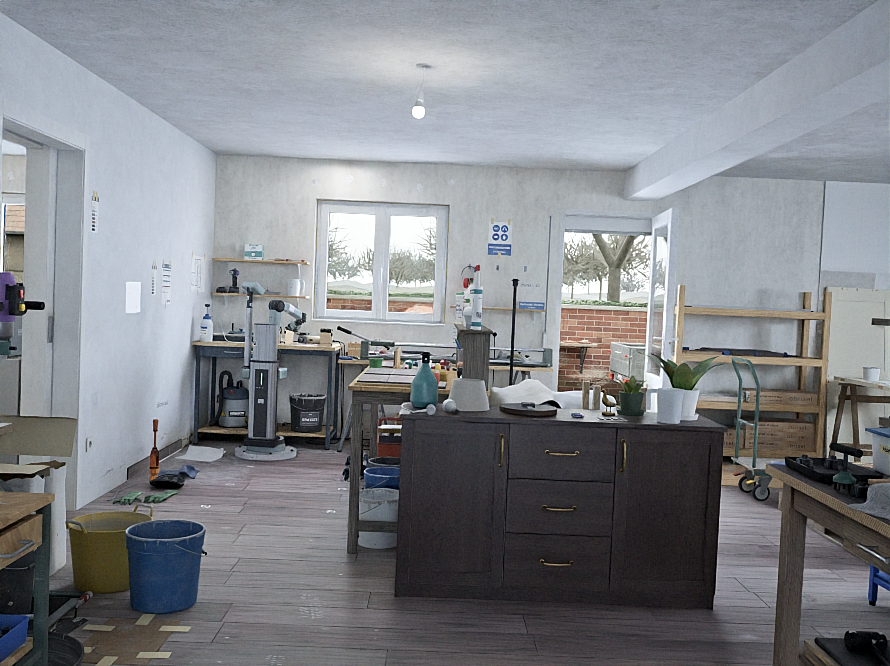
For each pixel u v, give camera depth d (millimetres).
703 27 3645
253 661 2982
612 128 5785
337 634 3251
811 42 3784
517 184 7628
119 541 3567
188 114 5918
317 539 4501
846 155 6397
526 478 3645
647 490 3658
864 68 3332
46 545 1974
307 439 7583
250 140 6832
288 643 3148
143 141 5741
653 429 3642
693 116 5325
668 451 3651
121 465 5585
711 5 3379
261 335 6594
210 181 7444
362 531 4251
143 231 5814
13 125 4100
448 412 3729
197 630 3232
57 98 4442
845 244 7656
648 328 7586
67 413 4841
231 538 4452
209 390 7684
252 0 3547
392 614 3480
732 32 3694
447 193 7627
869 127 5424
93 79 4885
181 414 6874
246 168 7606
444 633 3305
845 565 4436
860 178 7427
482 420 3620
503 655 3123
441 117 5667
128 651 3012
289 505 5197
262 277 7646
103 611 3381
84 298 4860
